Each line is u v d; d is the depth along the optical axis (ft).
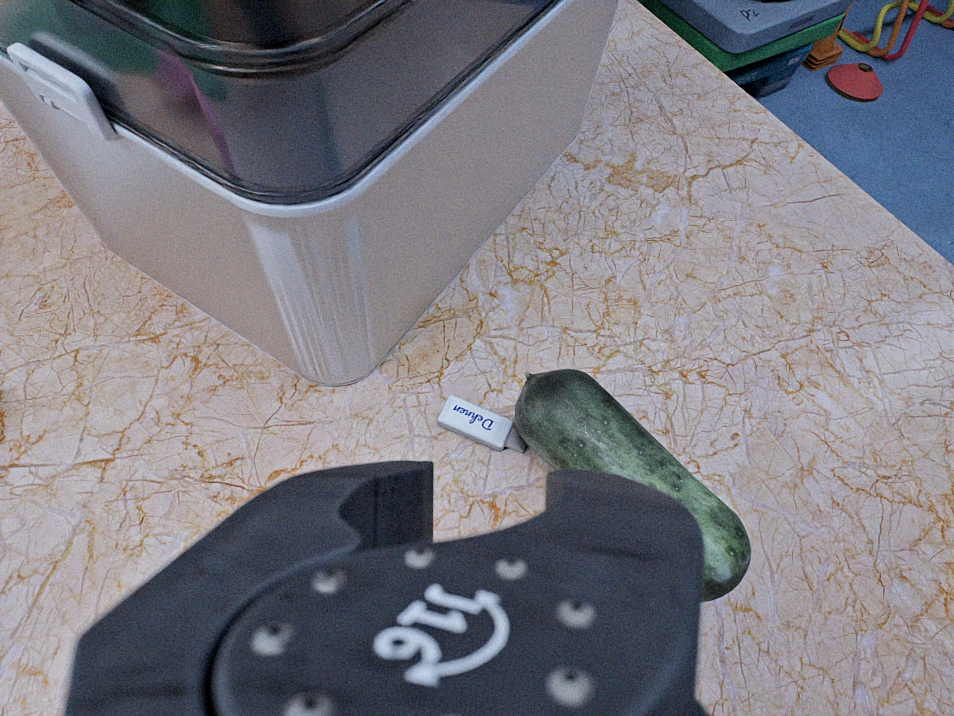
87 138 0.825
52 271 1.193
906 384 1.254
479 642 0.192
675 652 0.188
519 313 1.251
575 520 0.298
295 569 0.241
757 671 0.943
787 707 0.921
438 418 1.081
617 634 0.197
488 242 1.342
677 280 1.339
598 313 1.271
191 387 1.095
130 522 0.966
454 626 0.199
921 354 1.299
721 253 1.394
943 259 1.455
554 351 1.211
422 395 1.132
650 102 1.660
